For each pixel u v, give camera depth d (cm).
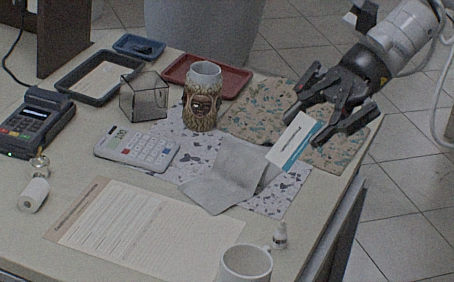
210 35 335.0
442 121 344.2
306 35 395.3
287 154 122.1
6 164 158.4
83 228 145.9
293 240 150.7
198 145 171.7
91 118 175.5
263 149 173.6
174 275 139.0
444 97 361.9
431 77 376.1
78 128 171.7
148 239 145.7
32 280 137.3
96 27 374.7
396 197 295.0
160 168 161.2
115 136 167.1
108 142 165.0
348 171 171.3
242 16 335.5
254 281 127.4
